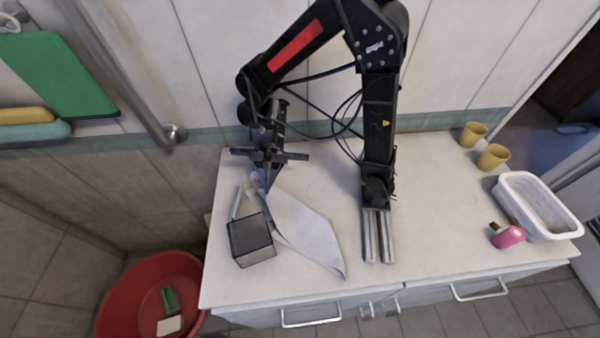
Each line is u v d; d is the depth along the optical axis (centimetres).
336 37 48.3
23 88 48.4
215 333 102.8
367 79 32.2
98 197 81.8
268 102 46.7
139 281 108.5
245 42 46.9
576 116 193.7
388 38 25.7
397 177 63.1
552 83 200.2
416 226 54.1
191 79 51.6
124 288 103.6
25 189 73.7
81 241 97.2
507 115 73.0
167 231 109.5
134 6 39.8
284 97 58.4
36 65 41.6
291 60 35.2
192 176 79.0
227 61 49.5
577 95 183.5
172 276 117.0
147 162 70.9
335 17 28.1
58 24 40.4
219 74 51.5
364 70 29.8
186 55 47.4
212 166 76.1
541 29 52.2
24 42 38.5
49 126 51.2
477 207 57.5
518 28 51.4
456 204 57.9
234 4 41.5
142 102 47.7
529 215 49.6
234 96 56.4
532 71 61.3
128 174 74.1
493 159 60.3
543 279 118.6
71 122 56.4
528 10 48.5
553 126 196.5
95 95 47.6
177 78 51.0
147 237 112.0
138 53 45.9
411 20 47.4
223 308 44.7
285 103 48.8
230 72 51.5
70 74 43.7
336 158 67.1
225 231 52.7
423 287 51.4
